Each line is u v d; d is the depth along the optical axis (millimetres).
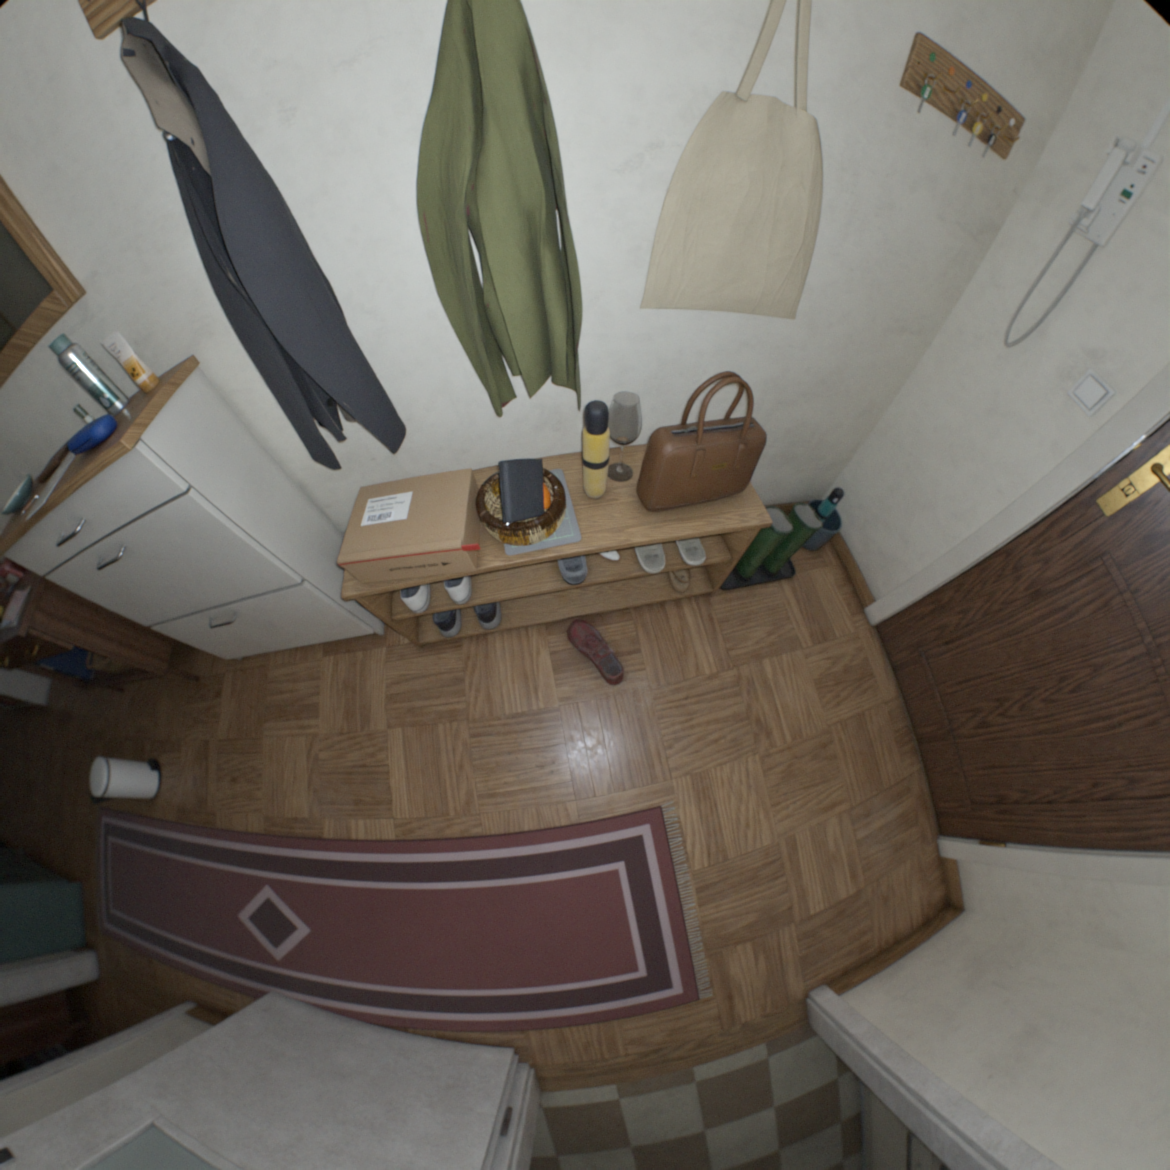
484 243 374
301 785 955
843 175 305
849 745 973
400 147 257
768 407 863
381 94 181
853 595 1213
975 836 636
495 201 319
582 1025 639
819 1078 452
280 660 1155
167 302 294
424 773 993
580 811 944
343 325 442
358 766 995
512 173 292
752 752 994
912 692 969
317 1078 339
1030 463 460
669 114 258
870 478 1037
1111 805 254
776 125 236
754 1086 479
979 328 465
